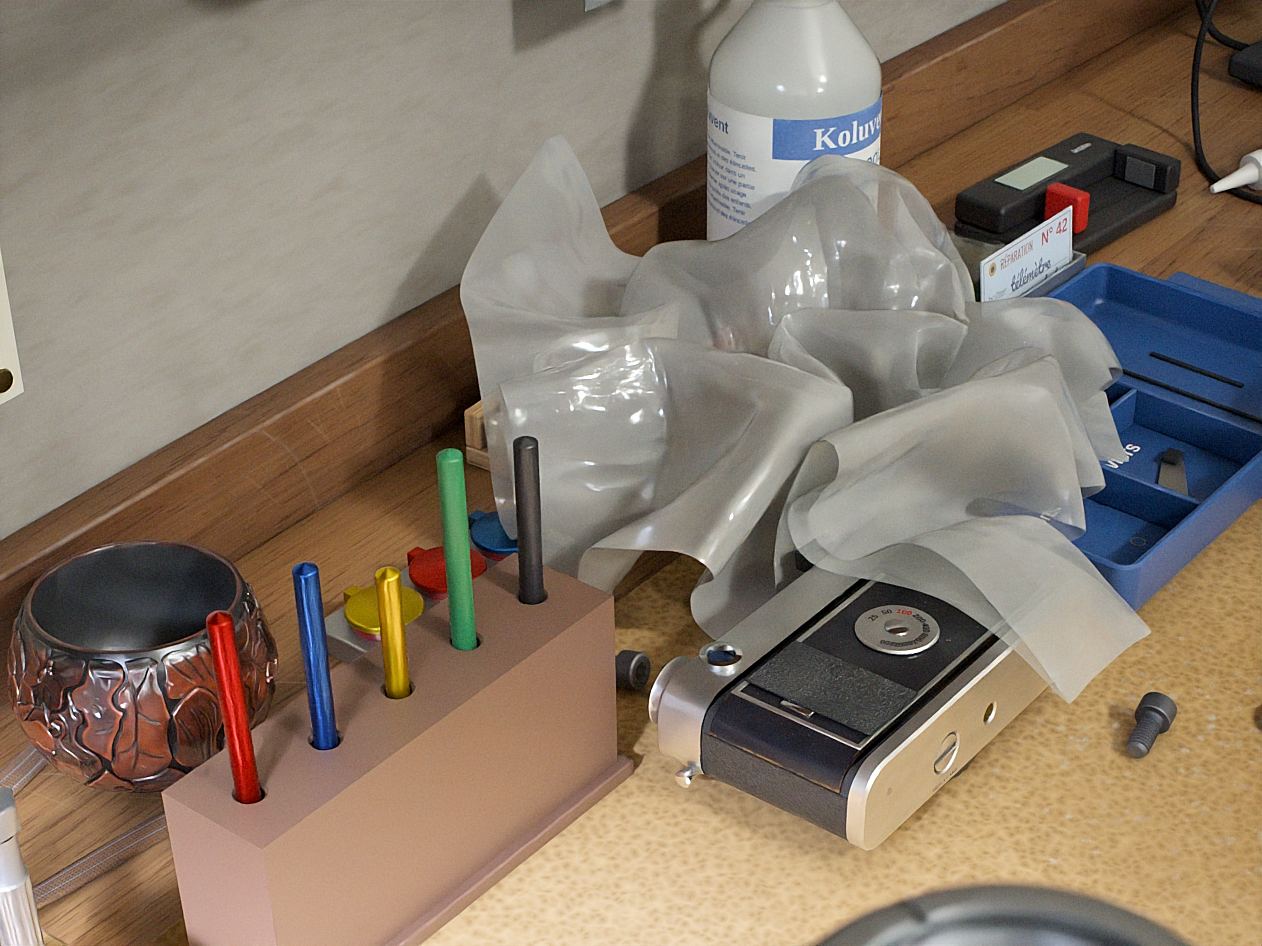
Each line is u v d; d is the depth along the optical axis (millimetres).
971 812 728
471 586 670
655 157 1002
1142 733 746
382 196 869
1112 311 992
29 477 779
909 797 704
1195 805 730
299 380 860
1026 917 172
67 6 708
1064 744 756
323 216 847
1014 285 948
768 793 704
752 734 698
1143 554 838
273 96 800
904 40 1132
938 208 1095
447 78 871
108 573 760
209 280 812
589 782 732
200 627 778
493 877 699
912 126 1127
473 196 913
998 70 1176
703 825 724
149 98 753
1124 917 170
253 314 838
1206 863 708
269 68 793
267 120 803
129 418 807
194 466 813
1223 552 847
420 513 878
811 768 688
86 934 691
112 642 777
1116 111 1198
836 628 734
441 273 916
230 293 824
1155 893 697
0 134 708
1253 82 1220
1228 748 754
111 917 697
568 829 723
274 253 834
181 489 812
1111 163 1098
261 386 857
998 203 1044
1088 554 802
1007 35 1170
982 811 729
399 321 896
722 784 740
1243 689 779
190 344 817
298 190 830
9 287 737
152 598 774
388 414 890
